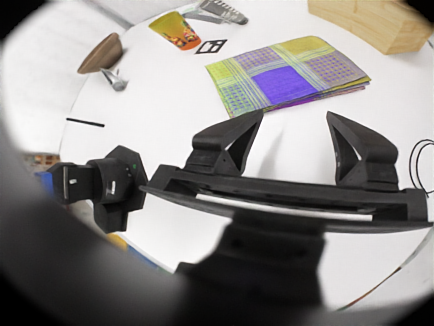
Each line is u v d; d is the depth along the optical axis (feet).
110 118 1.232
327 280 0.503
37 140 1.630
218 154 0.274
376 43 0.382
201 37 0.912
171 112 0.922
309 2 0.417
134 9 1.169
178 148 0.880
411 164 0.419
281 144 0.678
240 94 0.713
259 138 0.716
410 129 0.420
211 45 0.862
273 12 0.681
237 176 0.248
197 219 0.814
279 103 0.631
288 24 0.646
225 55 0.811
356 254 0.480
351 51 0.511
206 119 0.824
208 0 0.447
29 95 1.089
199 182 0.250
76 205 4.126
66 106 1.953
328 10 0.394
